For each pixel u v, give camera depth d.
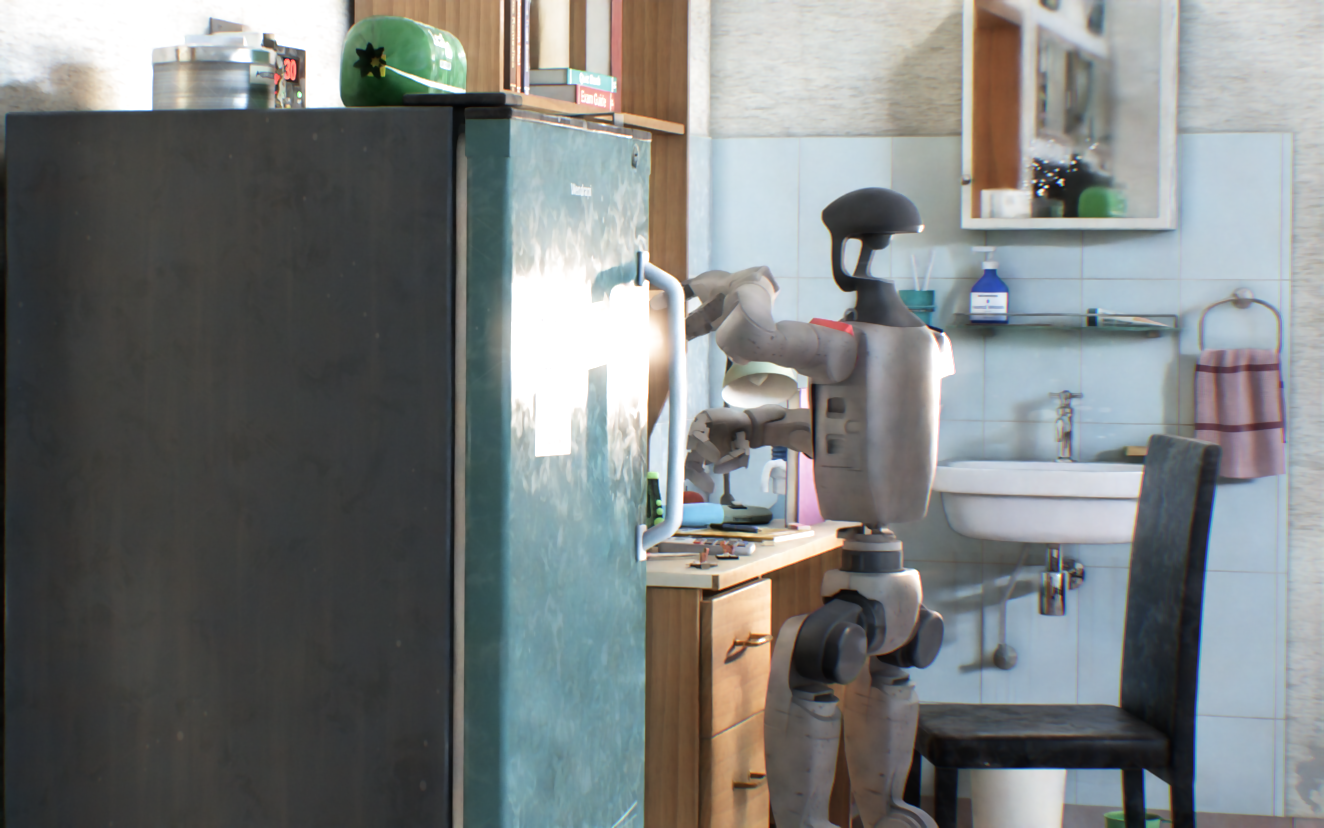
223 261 3.451
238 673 3.456
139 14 4.015
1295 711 6.403
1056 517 6.169
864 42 6.660
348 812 3.418
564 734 3.556
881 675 4.650
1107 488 6.119
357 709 3.412
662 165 5.676
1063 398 6.427
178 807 3.483
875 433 4.452
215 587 3.463
